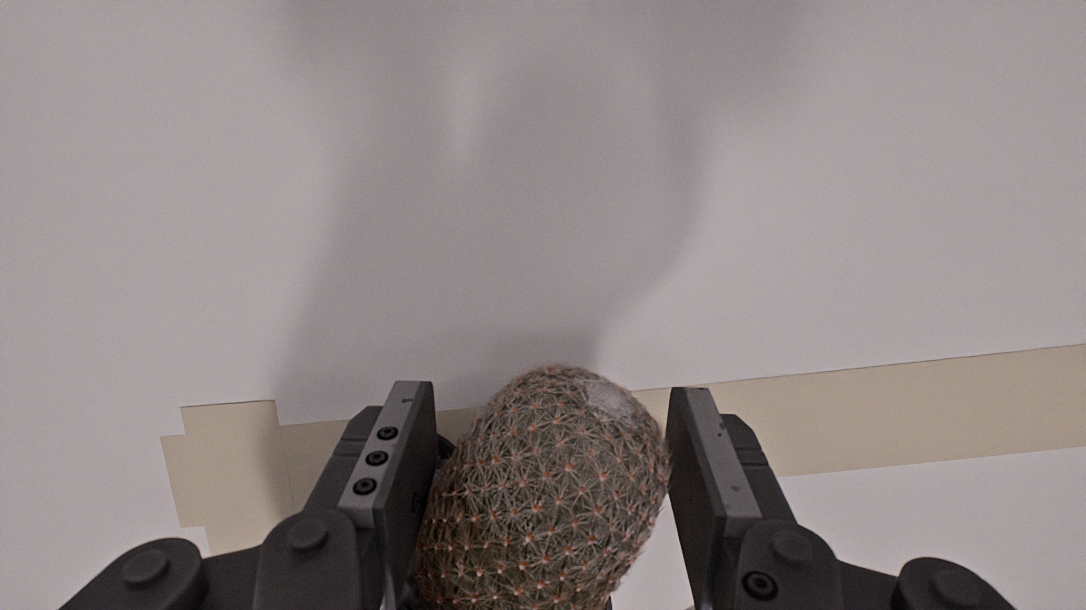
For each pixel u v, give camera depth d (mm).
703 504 92
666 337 151
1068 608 156
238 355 158
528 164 147
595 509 97
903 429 151
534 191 147
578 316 151
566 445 98
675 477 113
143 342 159
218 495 164
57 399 163
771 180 144
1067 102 138
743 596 71
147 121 150
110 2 146
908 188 143
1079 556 154
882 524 155
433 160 148
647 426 113
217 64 147
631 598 162
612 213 147
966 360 148
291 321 156
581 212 148
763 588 72
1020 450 150
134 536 167
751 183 144
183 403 161
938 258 145
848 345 149
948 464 152
